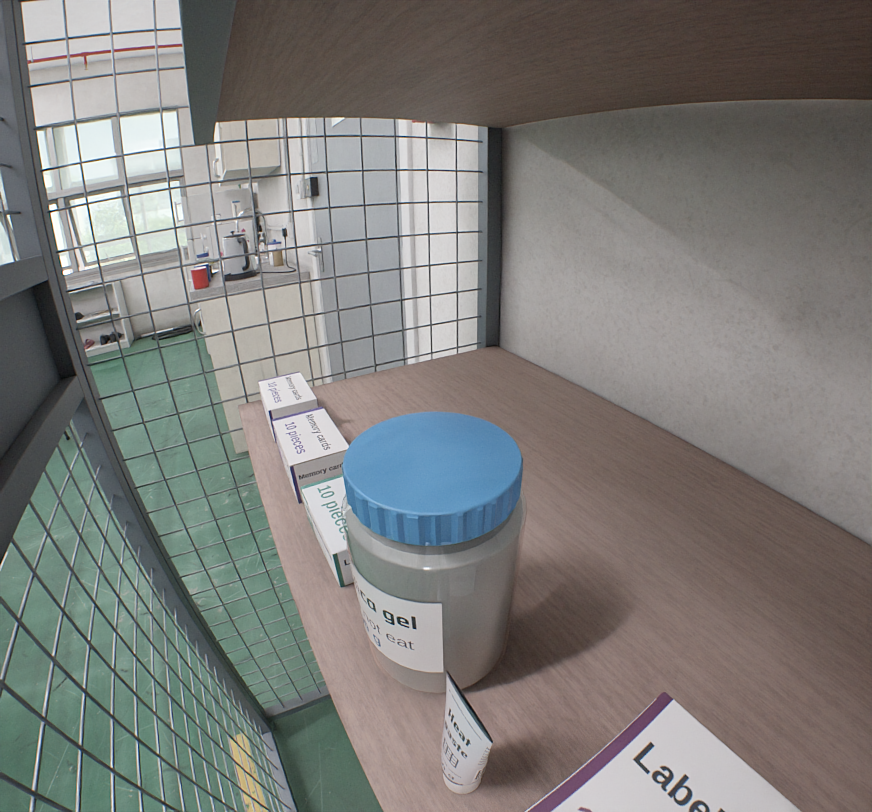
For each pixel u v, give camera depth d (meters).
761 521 0.337
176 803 0.707
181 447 2.222
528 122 0.548
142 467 2.031
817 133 0.259
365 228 0.587
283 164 2.007
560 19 0.201
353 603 0.288
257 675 1.073
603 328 0.561
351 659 0.246
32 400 0.325
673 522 0.349
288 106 0.400
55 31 2.181
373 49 0.257
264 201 2.931
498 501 0.171
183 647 1.127
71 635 1.085
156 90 3.419
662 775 0.103
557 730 0.200
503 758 0.187
